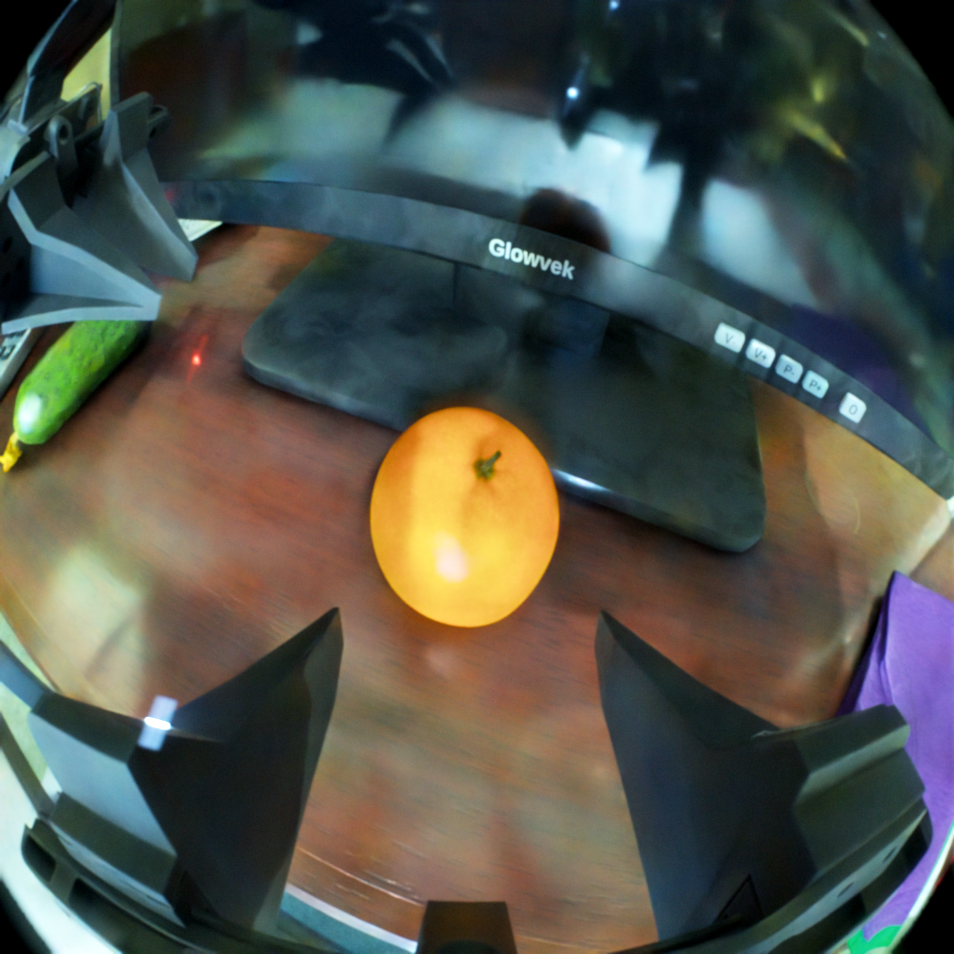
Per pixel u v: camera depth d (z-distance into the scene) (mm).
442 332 296
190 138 245
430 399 262
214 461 244
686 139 179
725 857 57
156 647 183
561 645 210
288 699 89
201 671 182
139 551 207
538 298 282
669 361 309
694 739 71
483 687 196
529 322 295
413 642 204
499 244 251
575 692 198
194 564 209
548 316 288
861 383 214
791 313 212
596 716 192
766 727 69
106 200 133
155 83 213
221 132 240
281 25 184
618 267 237
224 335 304
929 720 158
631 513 245
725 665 209
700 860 64
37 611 174
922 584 246
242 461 246
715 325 236
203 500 230
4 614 166
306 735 97
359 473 250
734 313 227
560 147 205
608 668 110
